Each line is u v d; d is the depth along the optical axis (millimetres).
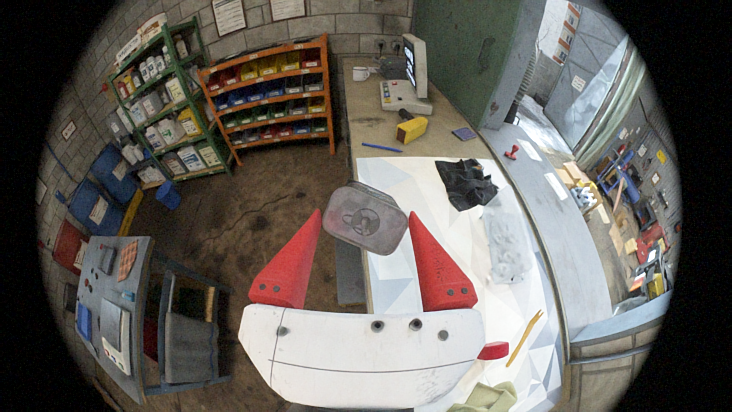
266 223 1565
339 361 67
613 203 1861
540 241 437
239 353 976
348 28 1138
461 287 99
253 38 1055
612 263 1151
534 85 4077
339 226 182
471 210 503
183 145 1452
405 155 617
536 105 4030
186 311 902
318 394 54
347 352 70
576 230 460
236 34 967
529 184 576
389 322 82
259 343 71
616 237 1377
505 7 276
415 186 544
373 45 1293
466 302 95
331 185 1790
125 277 407
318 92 1403
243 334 75
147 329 633
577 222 480
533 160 667
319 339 75
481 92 628
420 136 681
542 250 427
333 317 84
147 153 1357
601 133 1439
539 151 722
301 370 63
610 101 1035
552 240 443
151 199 1716
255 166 1946
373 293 388
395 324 81
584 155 2024
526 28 302
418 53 542
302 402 52
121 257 452
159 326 471
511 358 273
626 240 1308
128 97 670
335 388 57
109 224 1084
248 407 737
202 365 597
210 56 1052
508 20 305
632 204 1820
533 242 442
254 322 80
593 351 146
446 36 714
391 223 178
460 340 71
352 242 180
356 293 1058
